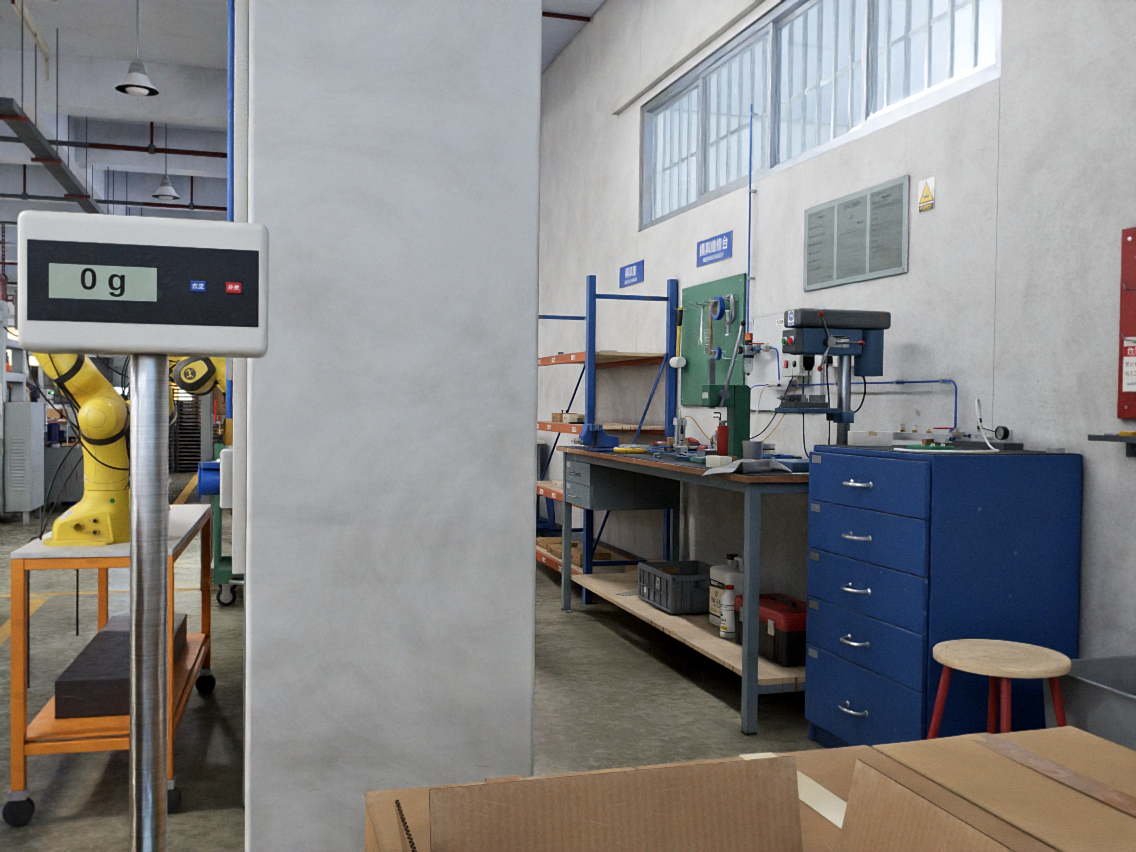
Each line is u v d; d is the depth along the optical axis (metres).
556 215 8.040
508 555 2.065
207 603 3.833
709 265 5.341
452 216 2.016
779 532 4.619
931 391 3.590
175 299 1.082
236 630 4.889
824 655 3.269
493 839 0.877
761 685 3.444
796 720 3.598
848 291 4.094
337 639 1.976
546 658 4.426
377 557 1.993
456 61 2.011
